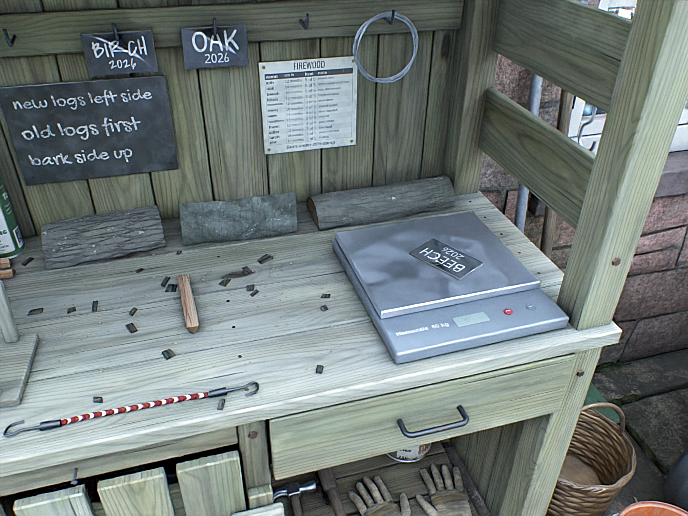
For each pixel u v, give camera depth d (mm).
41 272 1160
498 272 1099
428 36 1277
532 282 1075
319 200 1302
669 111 826
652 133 839
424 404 993
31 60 1086
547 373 1044
